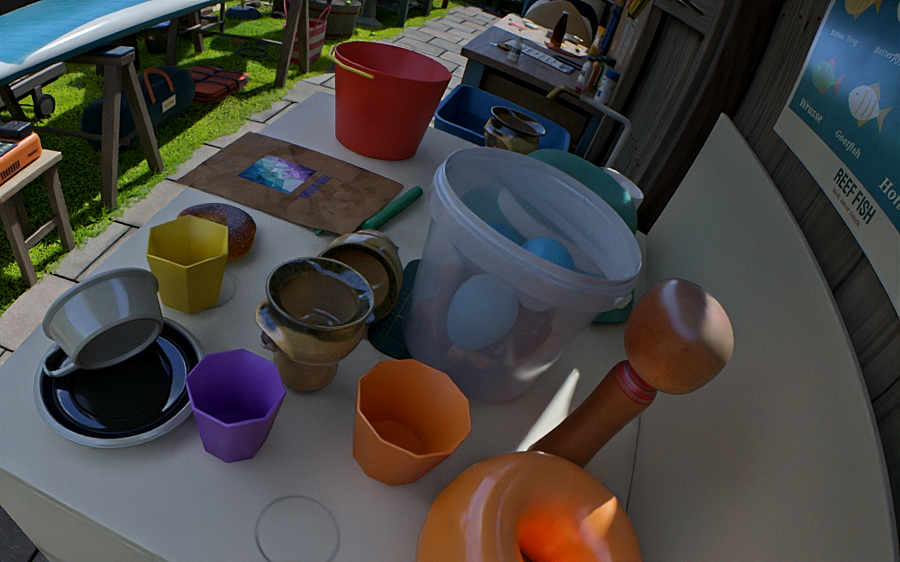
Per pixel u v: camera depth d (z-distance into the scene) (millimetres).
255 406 461
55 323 413
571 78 1250
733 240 346
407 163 646
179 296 497
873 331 155
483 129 588
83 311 397
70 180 2113
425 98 528
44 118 2356
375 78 510
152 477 459
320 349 407
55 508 484
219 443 429
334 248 446
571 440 405
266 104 2395
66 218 1789
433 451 449
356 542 441
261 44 2805
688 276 452
